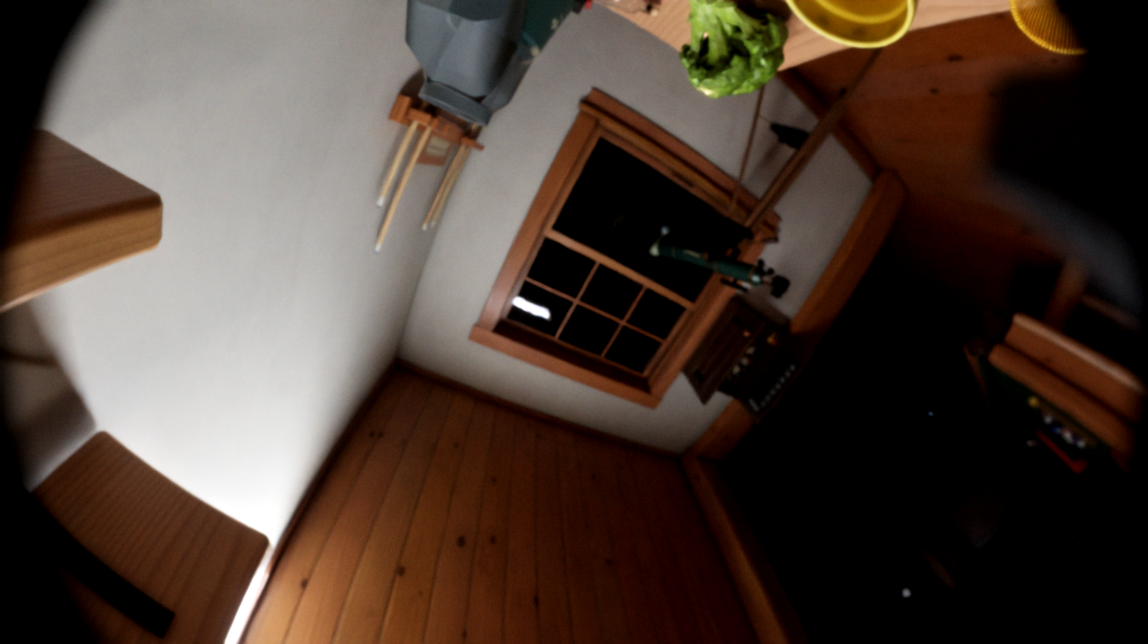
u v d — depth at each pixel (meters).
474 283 1.632
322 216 0.513
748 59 0.267
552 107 1.316
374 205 0.718
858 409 7.752
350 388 1.095
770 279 1.063
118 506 0.111
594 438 2.110
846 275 1.662
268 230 0.376
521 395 1.951
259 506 0.548
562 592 1.070
